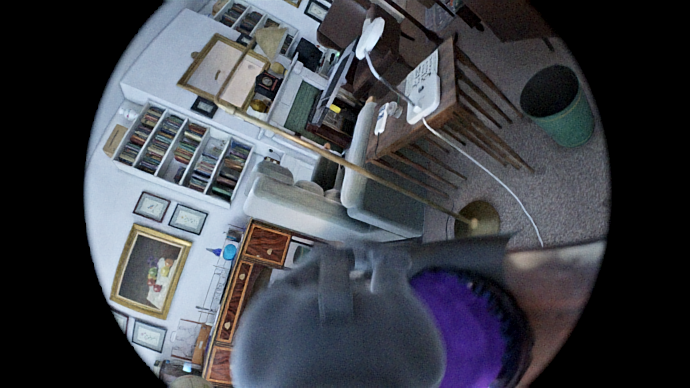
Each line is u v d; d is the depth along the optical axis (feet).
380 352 0.287
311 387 0.240
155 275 7.095
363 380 0.252
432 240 4.462
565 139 2.625
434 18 7.681
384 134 3.489
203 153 8.382
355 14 7.813
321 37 8.912
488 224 3.472
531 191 3.105
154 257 7.221
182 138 8.535
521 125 3.572
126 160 6.937
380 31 2.385
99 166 6.871
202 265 7.991
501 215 3.406
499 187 3.597
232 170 9.405
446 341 0.808
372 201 3.824
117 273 6.394
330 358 0.269
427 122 2.672
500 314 0.703
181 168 7.880
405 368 0.287
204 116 8.264
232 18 10.383
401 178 4.305
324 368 0.260
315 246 0.655
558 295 0.722
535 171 3.140
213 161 8.515
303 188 3.839
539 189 3.009
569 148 2.772
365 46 2.474
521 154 3.426
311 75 10.935
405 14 5.861
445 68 2.672
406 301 0.396
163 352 6.547
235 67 2.317
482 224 3.545
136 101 7.907
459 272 0.909
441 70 2.734
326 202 3.940
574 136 2.506
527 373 0.687
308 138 10.180
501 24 2.906
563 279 0.728
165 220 7.734
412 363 0.300
